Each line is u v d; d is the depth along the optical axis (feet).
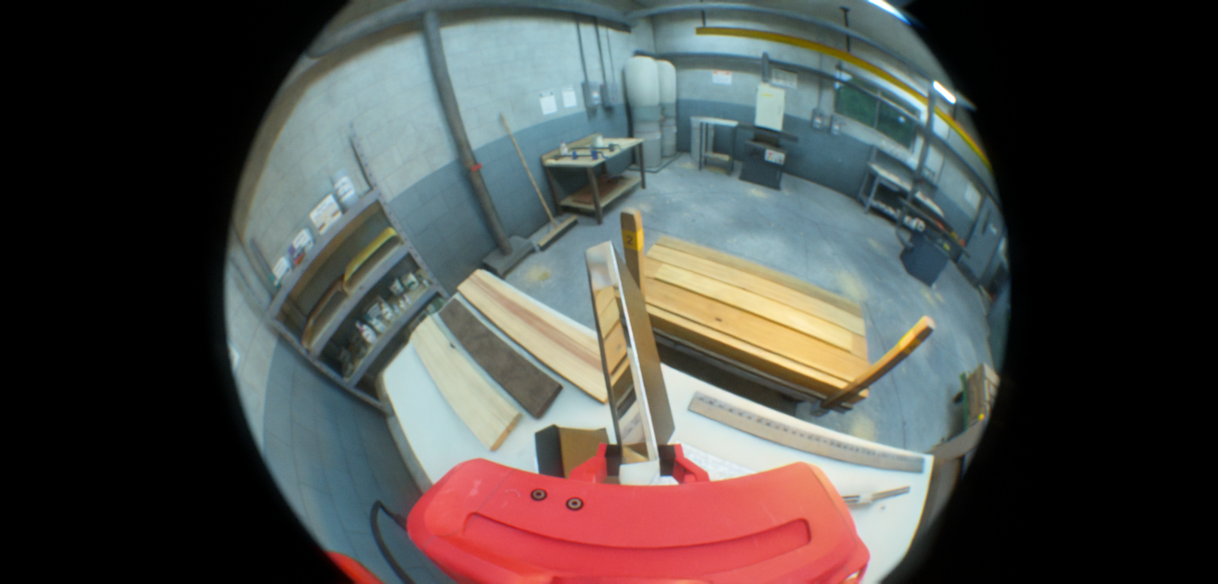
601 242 7.965
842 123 7.094
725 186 10.343
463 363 1.931
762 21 5.418
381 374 4.407
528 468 1.348
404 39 1.762
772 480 0.240
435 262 5.838
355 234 3.349
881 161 6.543
